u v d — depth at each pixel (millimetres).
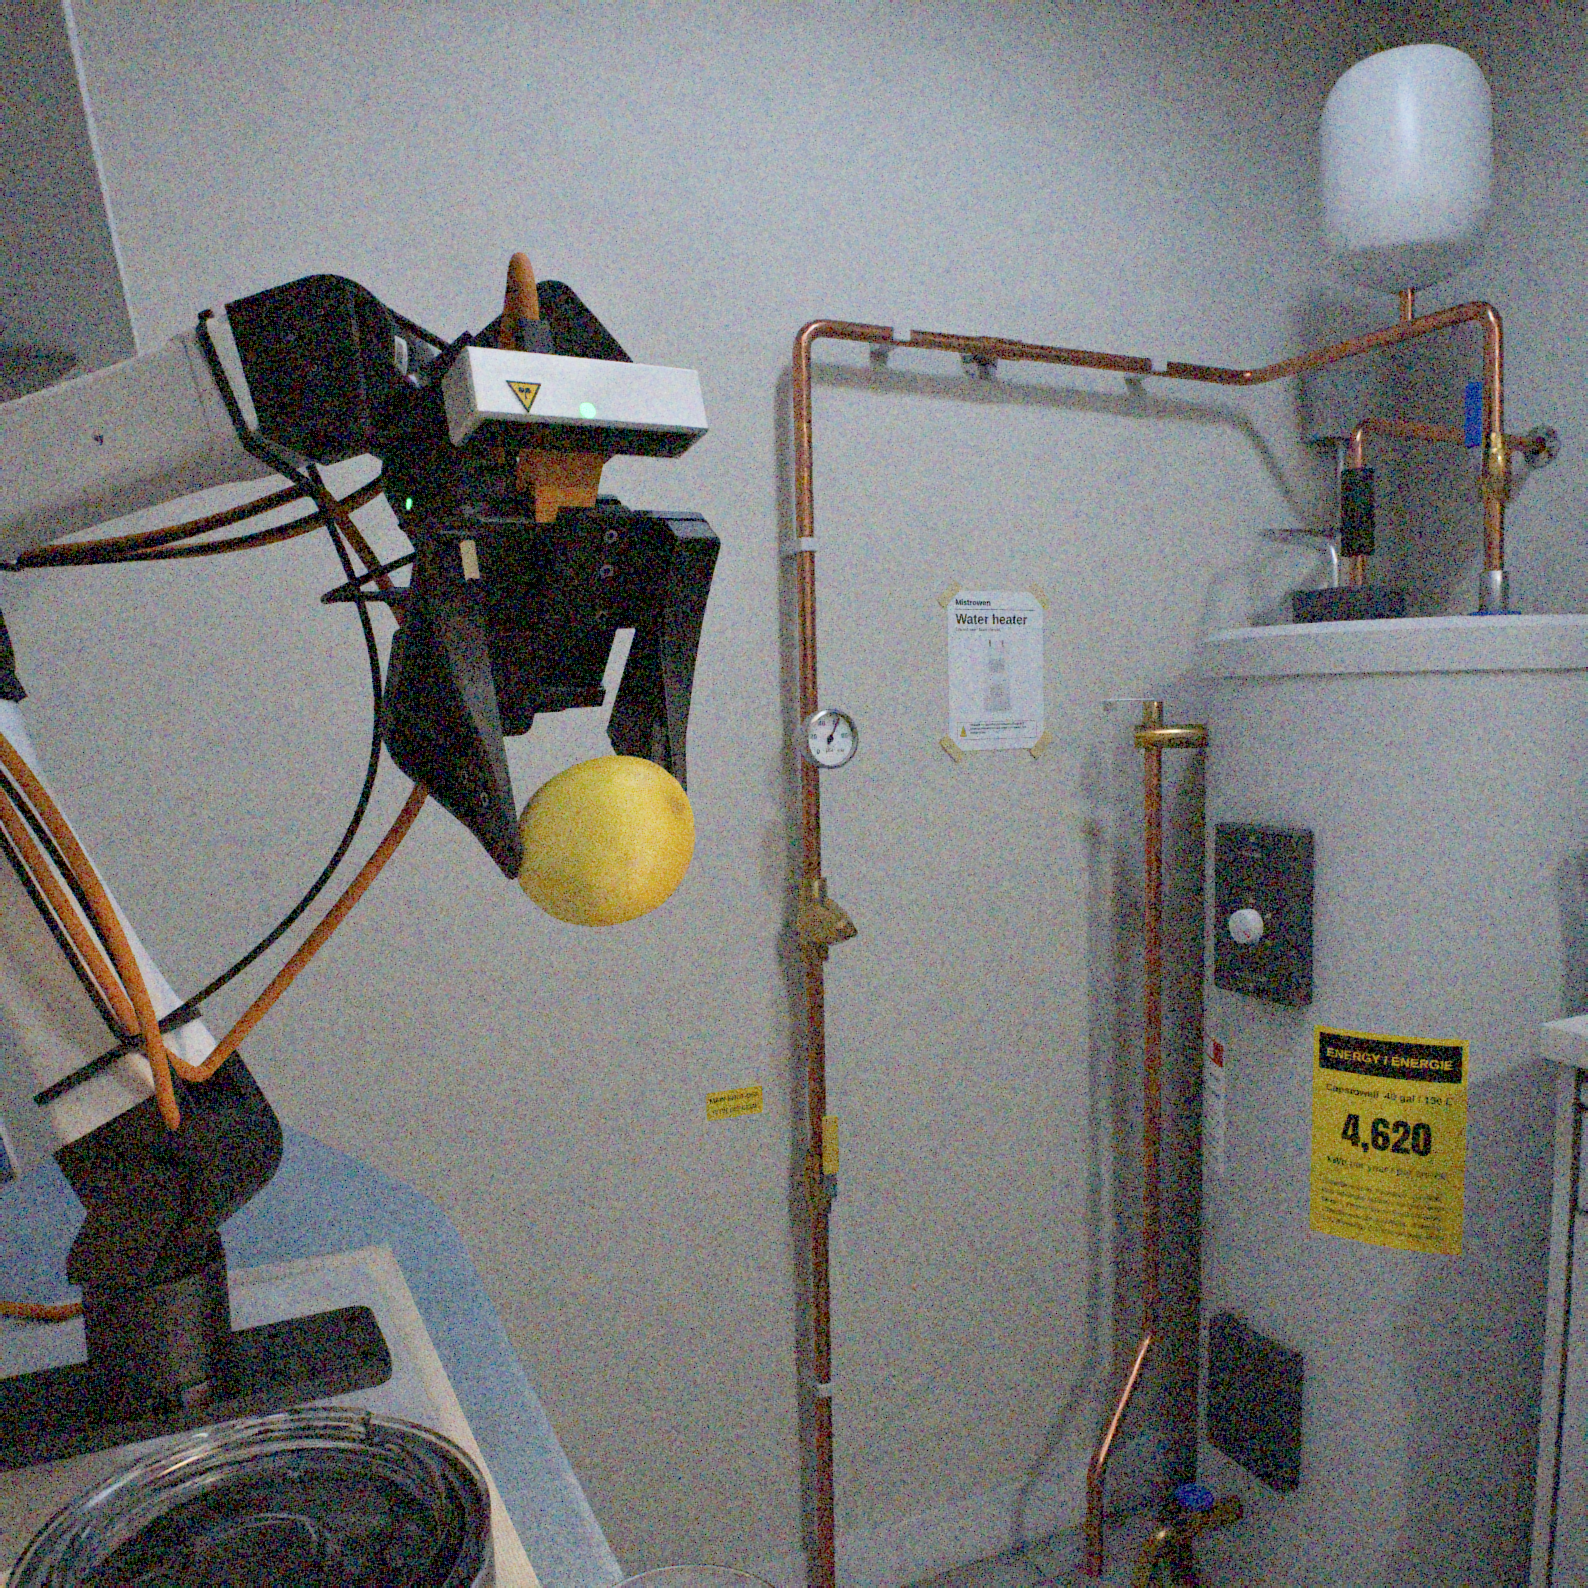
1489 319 1431
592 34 1429
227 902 1324
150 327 1262
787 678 1575
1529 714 1301
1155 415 1786
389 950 1395
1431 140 1434
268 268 1304
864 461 1602
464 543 426
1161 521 1801
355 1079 1387
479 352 415
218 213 1281
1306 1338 1447
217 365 511
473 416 412
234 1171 552
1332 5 1889
